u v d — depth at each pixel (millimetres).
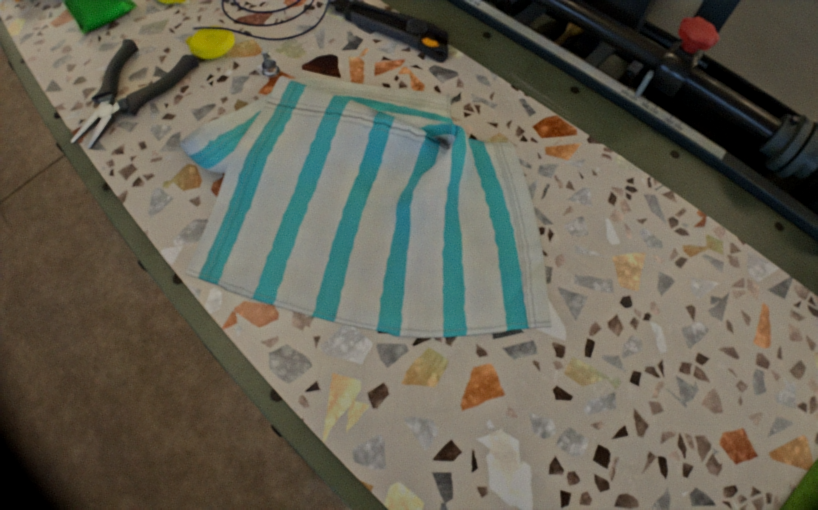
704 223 399
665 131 453
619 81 505
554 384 315
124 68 448
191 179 383
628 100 462
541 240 377
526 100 464
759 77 522
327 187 387
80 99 422
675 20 567
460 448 288
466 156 387
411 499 269
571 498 275
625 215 397
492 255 364
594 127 453
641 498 276
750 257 382
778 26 589
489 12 521
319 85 441
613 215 396
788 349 338
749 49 551
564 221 389
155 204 367
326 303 332
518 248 369
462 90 465
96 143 395
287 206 374
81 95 425
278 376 304
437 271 352
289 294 334
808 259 387
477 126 440
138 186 375
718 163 431
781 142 391
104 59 454
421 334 326
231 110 428
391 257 355
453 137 404
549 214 392
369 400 301
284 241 357
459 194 381
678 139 448
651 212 401
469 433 294
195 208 368
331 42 489
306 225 366
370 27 501
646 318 346
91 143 386
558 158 426
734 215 408
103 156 388
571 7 473
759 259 382
